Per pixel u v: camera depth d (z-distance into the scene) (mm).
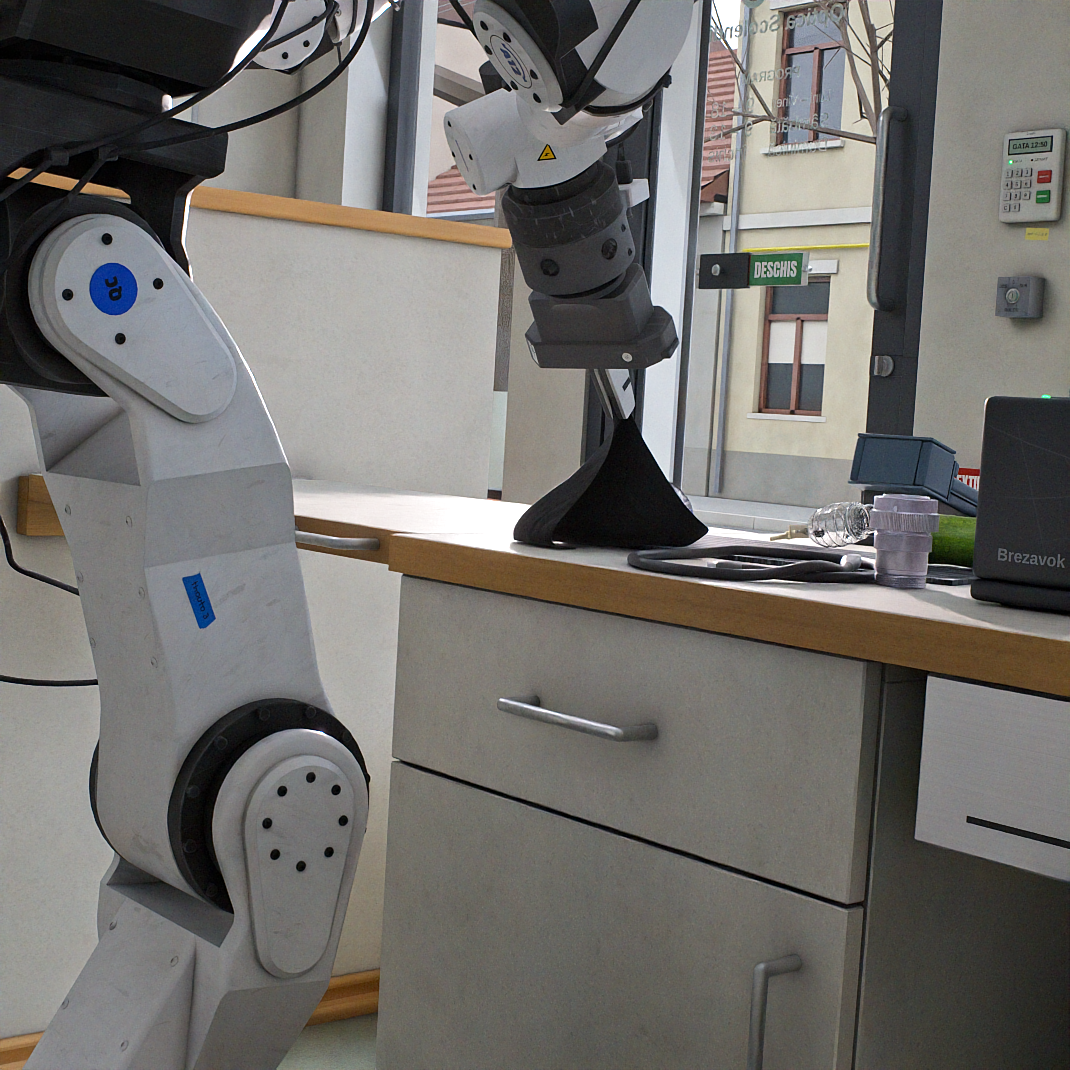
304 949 1110
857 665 1087
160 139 1033
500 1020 1359
